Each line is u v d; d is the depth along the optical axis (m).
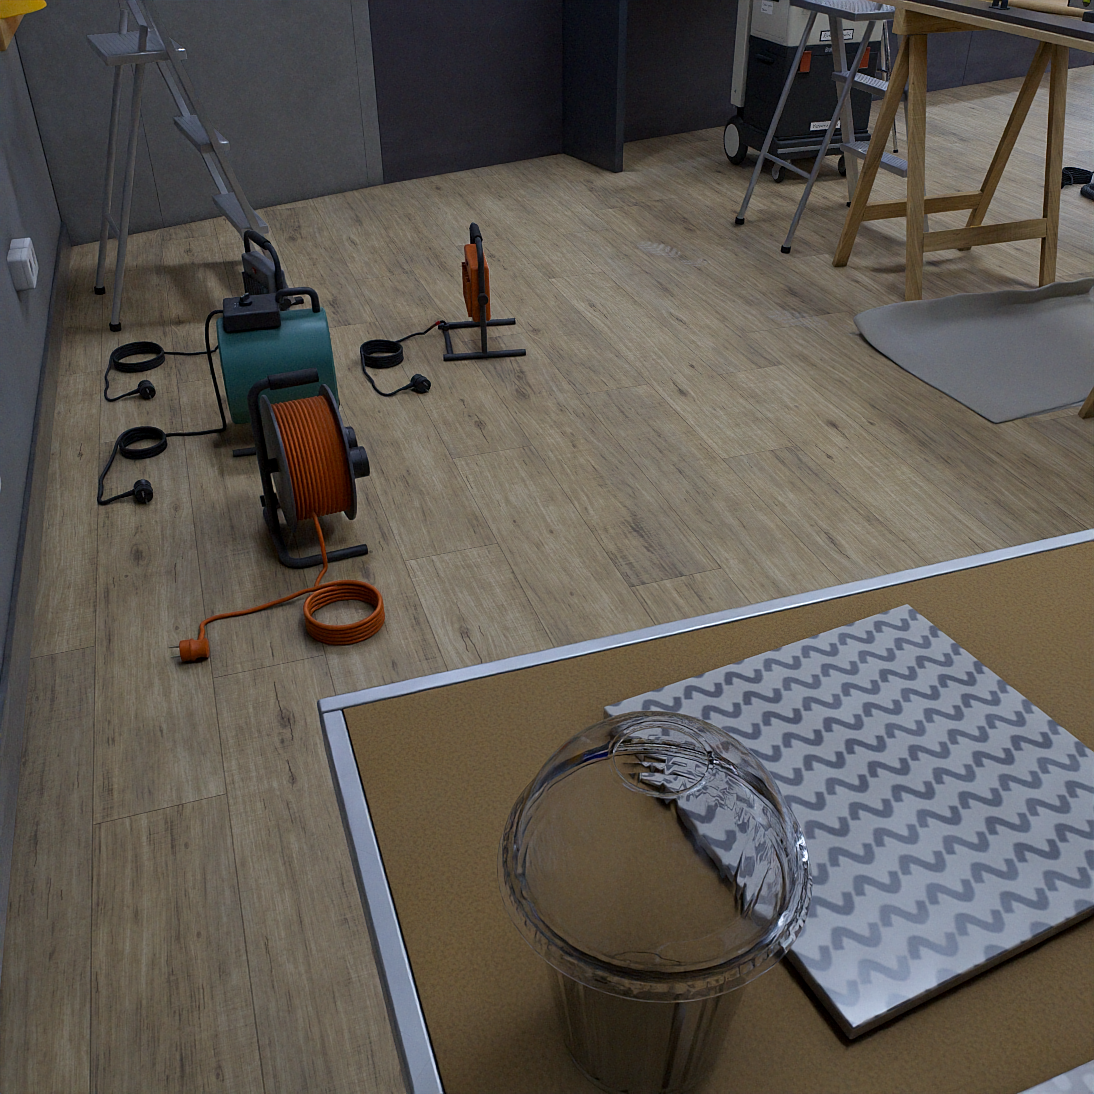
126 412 2.630
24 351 2.448
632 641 0.607
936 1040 0.406
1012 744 0.526
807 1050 0.404
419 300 3.226
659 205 4.004
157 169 3.741
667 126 4.881
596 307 3.165
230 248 3.649
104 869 1.474
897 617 0.611
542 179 4.313
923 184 3.002
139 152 3.680
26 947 1.370
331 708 0.564
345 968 1.343
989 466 2.368
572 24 4.305
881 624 0.605
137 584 2.031
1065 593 0.641
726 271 3.409
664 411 2.603
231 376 2.320
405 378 2.773
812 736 0.532
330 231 3.788
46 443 2.436
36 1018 1.287
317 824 1.538
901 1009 0.412
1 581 1.803
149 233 3.799
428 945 0.444
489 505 2.253
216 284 3.362
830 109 4.093
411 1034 0.411
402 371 2.809
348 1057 1.245
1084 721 0.550
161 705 1.750
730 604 1.960
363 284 3.345
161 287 3.347
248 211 3.001
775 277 3.360
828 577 2.027
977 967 0.424
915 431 2.506
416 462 2.408
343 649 1.865
